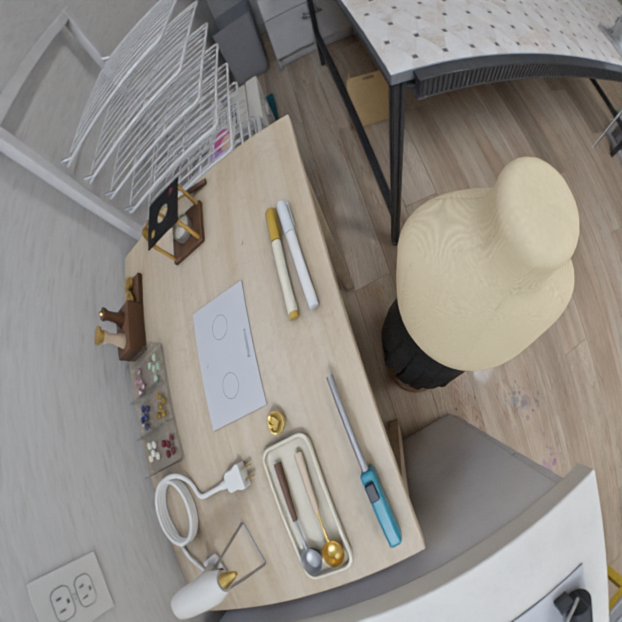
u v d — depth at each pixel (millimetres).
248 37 987
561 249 125
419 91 415
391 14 410
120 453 238
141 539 219
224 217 325
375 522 283
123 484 224
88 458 169
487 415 1037
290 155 335
